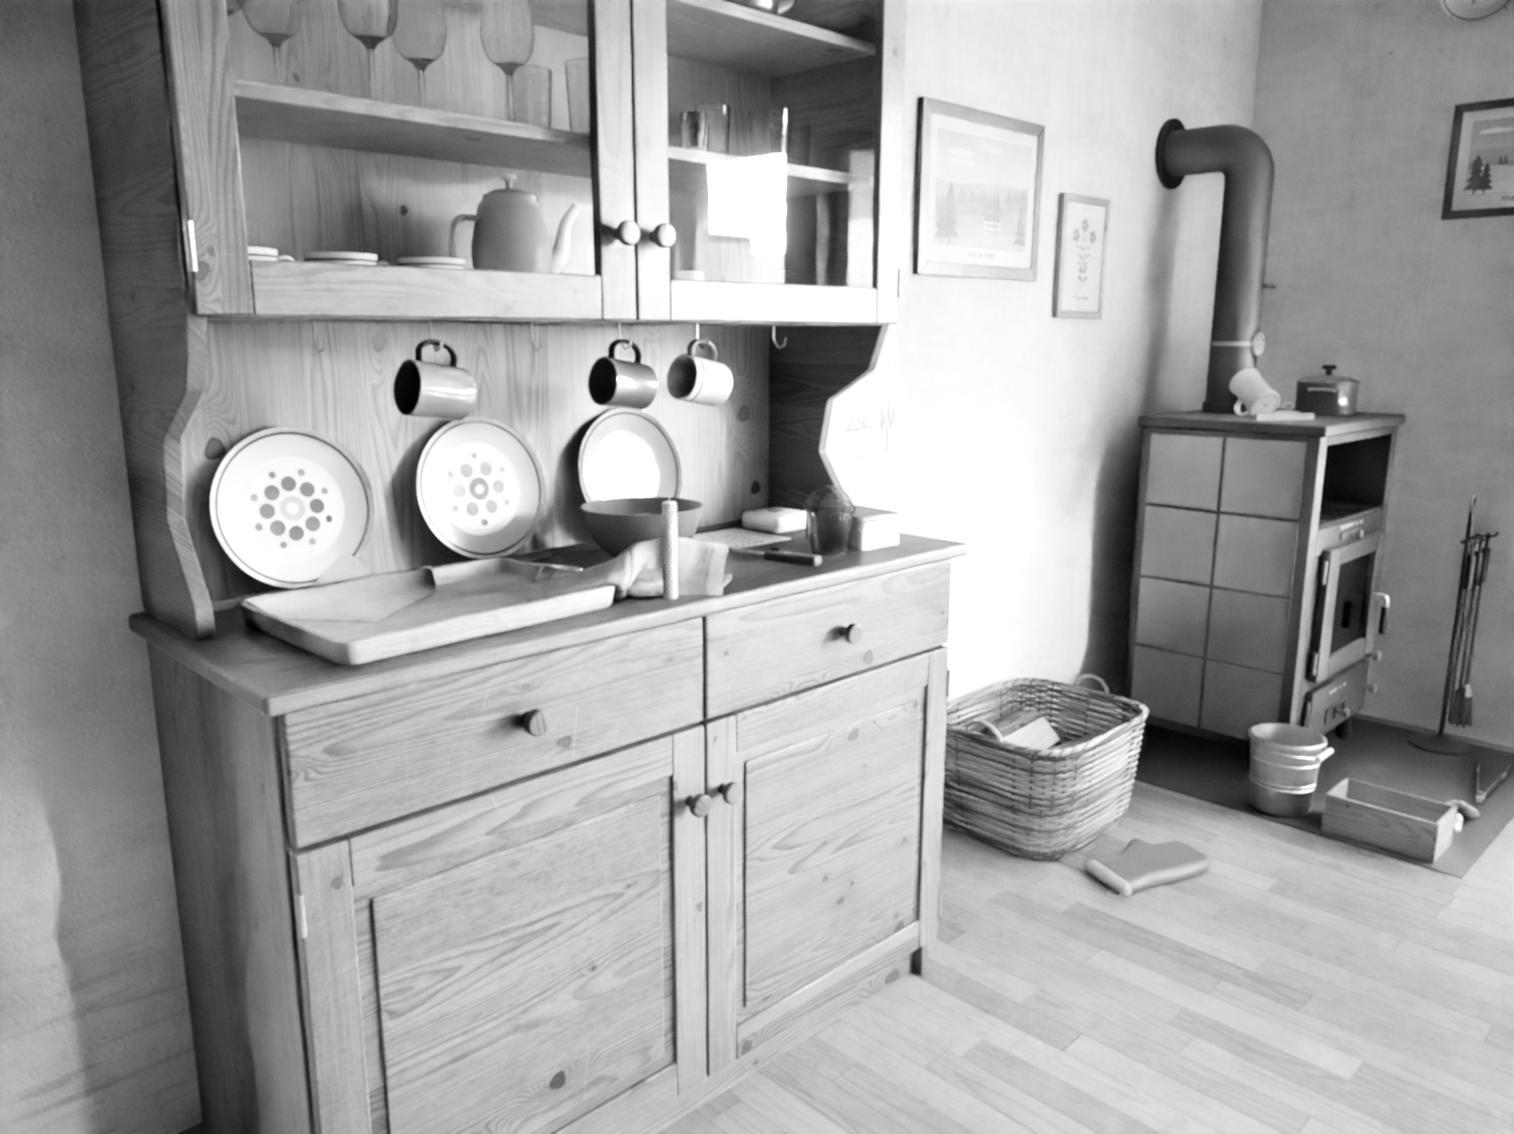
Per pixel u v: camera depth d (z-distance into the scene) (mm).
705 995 1685
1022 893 2460
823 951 1878
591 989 1522
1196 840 2719
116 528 1455
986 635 2963
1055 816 2556
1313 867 2582
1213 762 3206
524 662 1361
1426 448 3385
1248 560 2957
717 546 1590
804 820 1790
